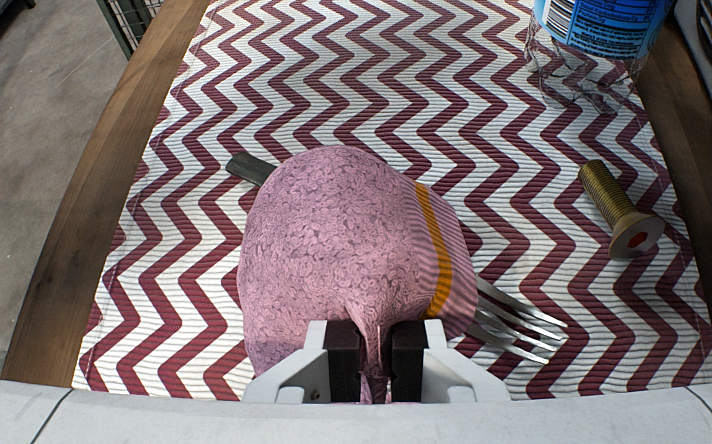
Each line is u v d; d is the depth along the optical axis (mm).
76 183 271
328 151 144
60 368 214
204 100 285
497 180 231
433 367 115
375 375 126
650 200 216
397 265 129
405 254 133
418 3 311
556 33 209
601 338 188
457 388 101
